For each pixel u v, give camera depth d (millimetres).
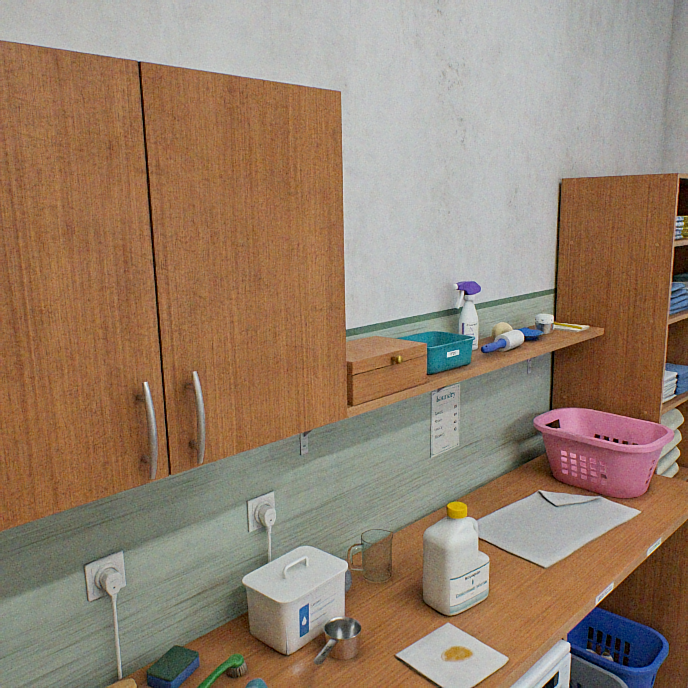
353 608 1612
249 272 1129
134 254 978
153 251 1003
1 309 858
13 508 900
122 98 936
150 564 1435
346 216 1721
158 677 1344
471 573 1580
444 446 2154
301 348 1234
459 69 1975
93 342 950
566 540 1909
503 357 1957
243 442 1165
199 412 1050
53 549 1279
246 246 1118
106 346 965
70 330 925
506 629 1521
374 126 1753
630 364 2381
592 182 2375
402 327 1935
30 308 884
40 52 853
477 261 2164
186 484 1475
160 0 1294
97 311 949
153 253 1004
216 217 1069
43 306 895
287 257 1183
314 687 1349
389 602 1634
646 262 2289
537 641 1477
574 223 2444
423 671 1379
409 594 1666
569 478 2284
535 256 2420
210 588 1558
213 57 1391
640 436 2312
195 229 1045
